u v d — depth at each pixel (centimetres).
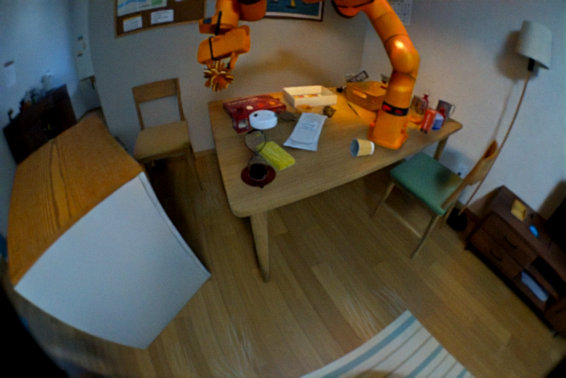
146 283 43.3
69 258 17.6
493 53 87.8
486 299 58.9
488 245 76.3
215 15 51.7
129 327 29.6
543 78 57.9
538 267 43.1
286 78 176.9
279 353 51.3
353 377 39.4
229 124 81.3
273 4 135.2
